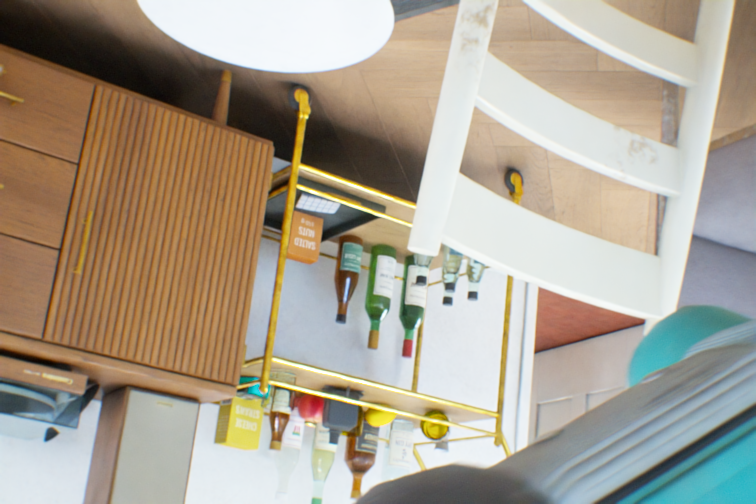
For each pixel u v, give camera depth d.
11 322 2.258
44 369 2.322
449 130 1.024
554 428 4.797
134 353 2.393
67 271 2.348
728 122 2.722
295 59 1.388
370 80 2.727
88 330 2.348
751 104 2.622
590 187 3.199
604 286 1.166
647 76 2.553
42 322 2.294
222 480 2.965
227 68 2.752
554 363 4.890
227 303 2.540
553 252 1.136
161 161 2.522
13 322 2.261
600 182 3.159
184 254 2.509
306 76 2.745
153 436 2.509
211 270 2.536
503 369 2.962
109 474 2.465
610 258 1.179
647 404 0.074
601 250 1.175
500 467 0.074
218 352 2.502
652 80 2.568
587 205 3.330
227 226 2.583
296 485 3.084
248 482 3.006
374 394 2.816
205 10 1.295
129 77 2.860
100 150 2.445
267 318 3.142
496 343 3.585
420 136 3.002
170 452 2.520
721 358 0.078
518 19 2.384
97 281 2.380
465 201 1.055
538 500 0.067
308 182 2.797
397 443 3.077
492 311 3.603
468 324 3.537
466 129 1.034
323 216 3.029
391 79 2.710
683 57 1.234
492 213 1.084
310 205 2.921
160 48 2.691
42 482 2.703
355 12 1.266
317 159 3.230
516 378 3.601
